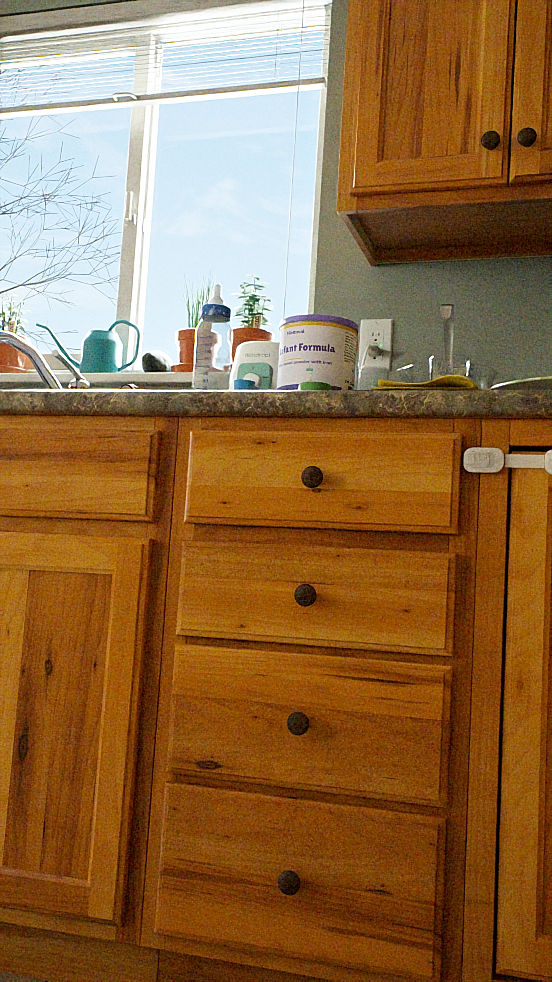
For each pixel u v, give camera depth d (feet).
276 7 7.383
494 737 4.306
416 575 4.418
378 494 4.511
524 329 6.465
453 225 6.211
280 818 4.472
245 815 4.521
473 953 4.232
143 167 7.766
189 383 6.986
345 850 4.371
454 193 5.675
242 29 7.743
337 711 4.452
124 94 7.509
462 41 5.722
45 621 4.960
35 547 4.998
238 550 4.678
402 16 5.848
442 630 4.357
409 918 4.259
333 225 6.939
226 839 4.534
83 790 4.794
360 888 4.333
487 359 6.513
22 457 5.085
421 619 4.389
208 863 4.545
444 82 5.725
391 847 4.314
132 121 7.808
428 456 4.464
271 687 4.554
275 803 4.493
